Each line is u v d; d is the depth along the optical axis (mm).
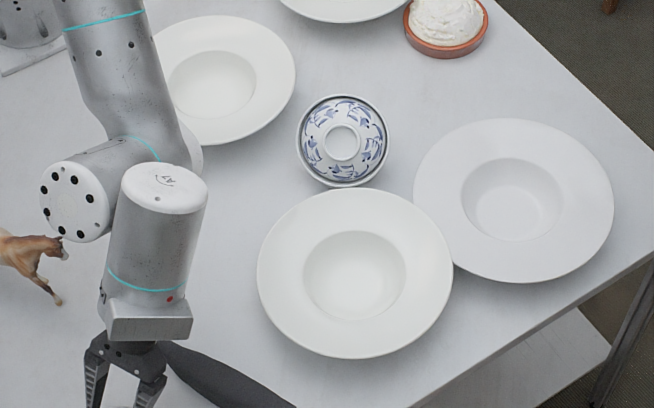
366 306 1419
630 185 1538
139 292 1115
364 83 1672
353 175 1506
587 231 1427
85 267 1483
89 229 1116
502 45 1712
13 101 1672
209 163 1586
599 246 1407
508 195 1520
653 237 1484
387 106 1642
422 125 1617
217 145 1606
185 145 1237
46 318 1436
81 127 1636
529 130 1532
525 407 1939
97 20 1144
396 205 1449
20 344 1413
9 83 1695
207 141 1523
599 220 1435
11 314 1441
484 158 1512
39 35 1715
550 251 1412
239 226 1516
